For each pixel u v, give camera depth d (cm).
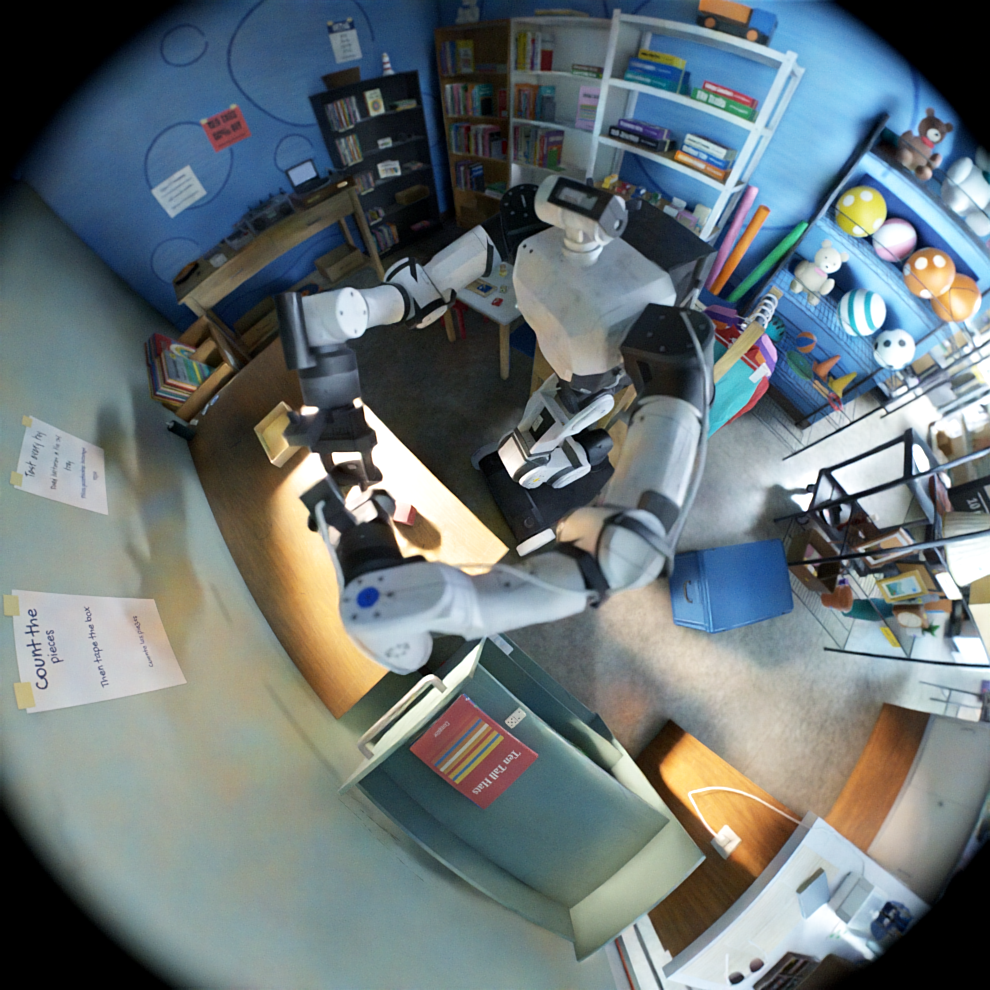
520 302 49.5
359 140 138.7
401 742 42.6
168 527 55.6
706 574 112.8
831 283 83.1
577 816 47.7
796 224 91.6
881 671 115.0
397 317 46.3
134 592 35.9
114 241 72.0
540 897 39.1
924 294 48.8
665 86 66.0
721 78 57.6
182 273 115.3
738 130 74.8
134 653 28.7
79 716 14.6
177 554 53.5
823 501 133.8
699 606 116.6
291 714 51.2
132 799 13.8
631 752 117.0
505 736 52.6
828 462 165.5
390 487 80.1
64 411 34.3
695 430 29.3
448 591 24.2
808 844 32.2
